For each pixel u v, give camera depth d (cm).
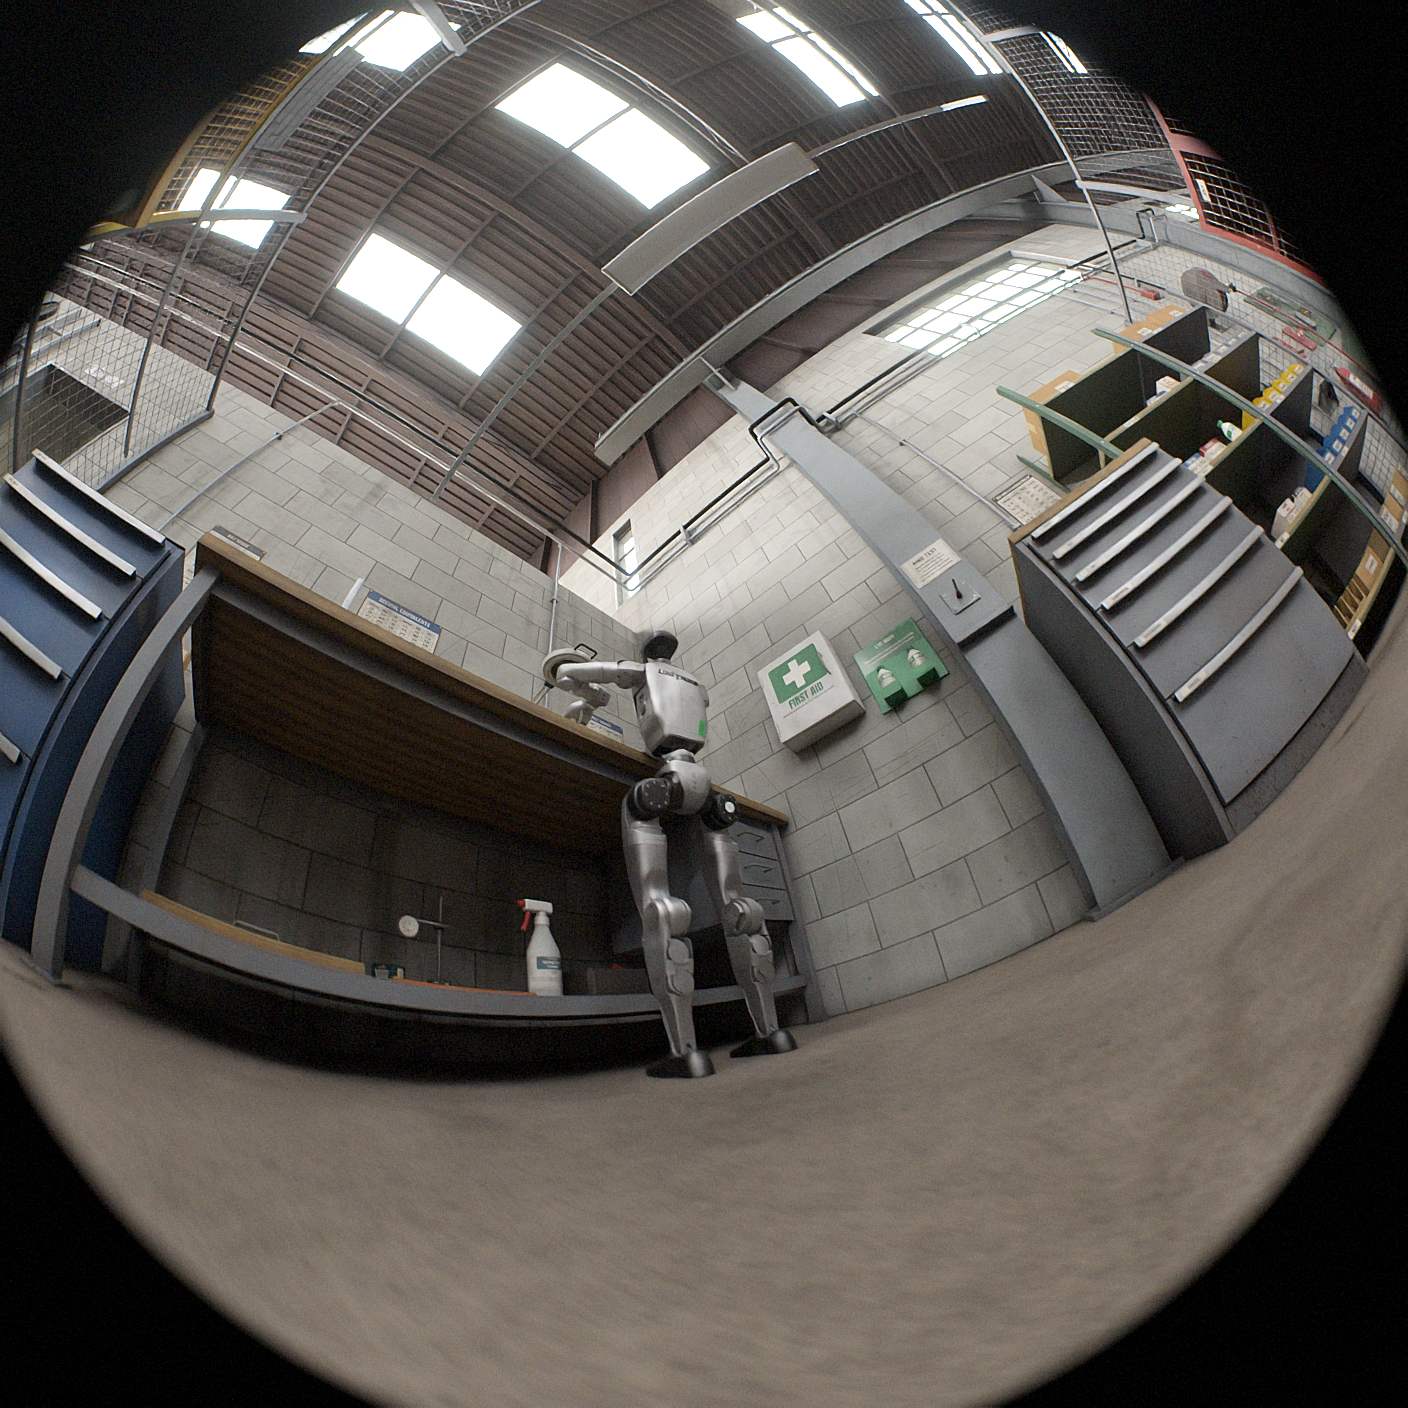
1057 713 105.0
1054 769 100.6
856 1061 48.3
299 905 89.6
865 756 178.9
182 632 47.1
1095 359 136.7
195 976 50.9
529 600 260.9
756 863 152.0
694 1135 29.5
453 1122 31.7
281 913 83.6
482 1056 105.3
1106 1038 16.0
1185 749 53.6
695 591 312.9
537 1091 58.4
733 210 117.3
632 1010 87.5
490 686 102.4
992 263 228.4
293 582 68.0
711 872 112.4
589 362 506.5
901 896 144.5
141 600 40.8
